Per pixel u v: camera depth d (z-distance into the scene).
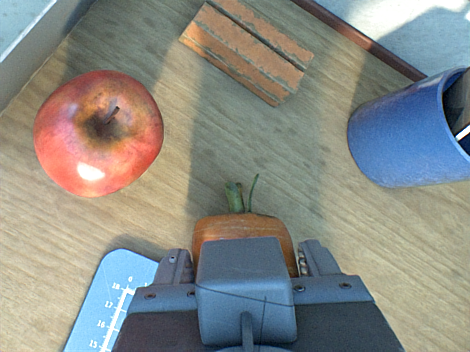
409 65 0.376
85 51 0.290
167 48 0.312
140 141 0.210
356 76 0.364
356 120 0.330
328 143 0.328
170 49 0.313
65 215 0.248
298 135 0.322
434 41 0.345
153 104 0.225
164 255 0.258
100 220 0.253
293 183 0.305
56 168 0.203
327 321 0.142
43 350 0.221
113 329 0.232
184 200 0.274
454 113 0.269
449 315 0.308
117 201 0.260
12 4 0.283
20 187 0.245
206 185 0.283
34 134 0.213
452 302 0.313
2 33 0.273
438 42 0.344
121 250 0.248
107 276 0.241
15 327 0.220
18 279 0.228
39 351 0.220
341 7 0.360
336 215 0.307
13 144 0.253
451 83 0.301
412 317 0.297
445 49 0.347
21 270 0.230
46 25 0.224
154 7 0.322
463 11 0.311
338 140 0.333
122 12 0.311
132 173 0.212
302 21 0.367
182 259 0.216
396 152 0.290
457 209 0.347
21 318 0.223
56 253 0.239
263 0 0.361
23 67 0.233
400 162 0.291
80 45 0.290
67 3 0.235
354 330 0.136
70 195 0.253
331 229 0.302
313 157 0.319
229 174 0.292
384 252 0.309
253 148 0.305
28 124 0.260
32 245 0.237
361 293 0.157
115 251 0.247
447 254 0.327
